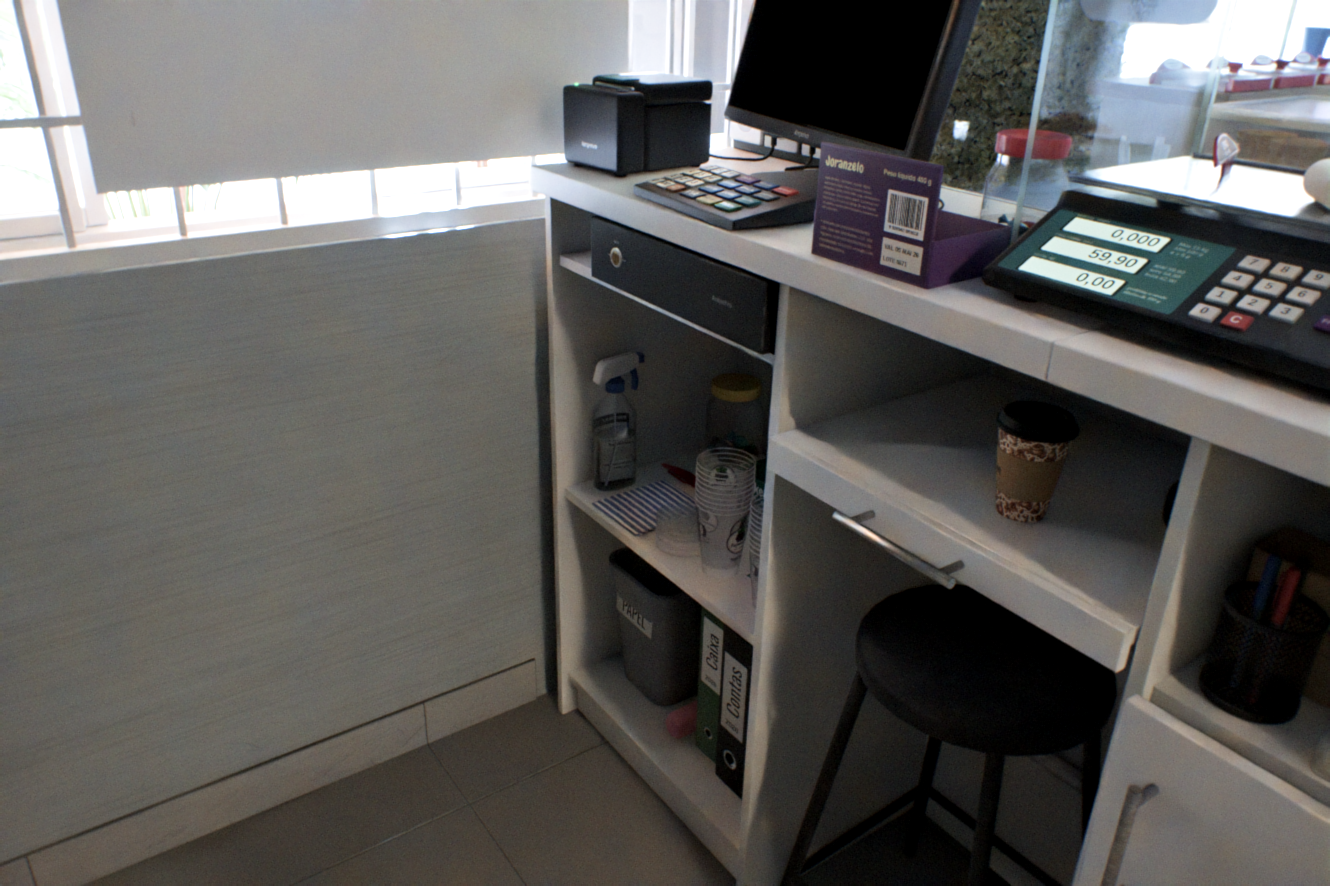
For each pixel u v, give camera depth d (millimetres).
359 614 1800
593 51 1688
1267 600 897
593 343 1789
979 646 1292
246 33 1379
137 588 1551
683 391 1954
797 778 1608
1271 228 899
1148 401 846
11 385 1354
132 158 1353
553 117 1688
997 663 1261
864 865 1748
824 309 1260
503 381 1801
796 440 1272
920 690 1210
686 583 1589
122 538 1511
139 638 1581
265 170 1455
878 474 1192
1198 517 867
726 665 1684
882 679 1234
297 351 1564
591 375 1812
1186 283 893
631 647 1966
